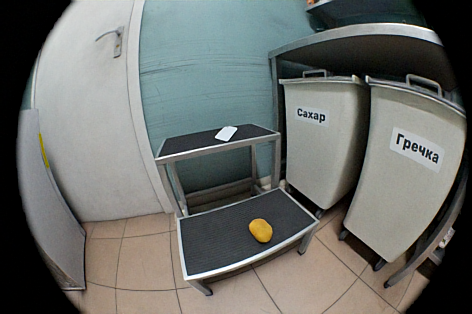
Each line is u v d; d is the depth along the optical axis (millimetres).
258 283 367
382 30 126
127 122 503
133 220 631
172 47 469
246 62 634
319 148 524
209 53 549
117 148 512
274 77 667
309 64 730
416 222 131
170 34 437
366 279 232
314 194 602
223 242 346
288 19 607
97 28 210
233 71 628
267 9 540
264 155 877
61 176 324
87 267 199
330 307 198
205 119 659
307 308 229
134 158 569
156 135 584
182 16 415
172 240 551
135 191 616
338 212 631
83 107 349
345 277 292
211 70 586
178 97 571
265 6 527
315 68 816
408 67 201
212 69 586
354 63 492
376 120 271
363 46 268
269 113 791
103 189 517
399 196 213
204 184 776
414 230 130
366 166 335
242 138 462
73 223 295
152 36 403
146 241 515
